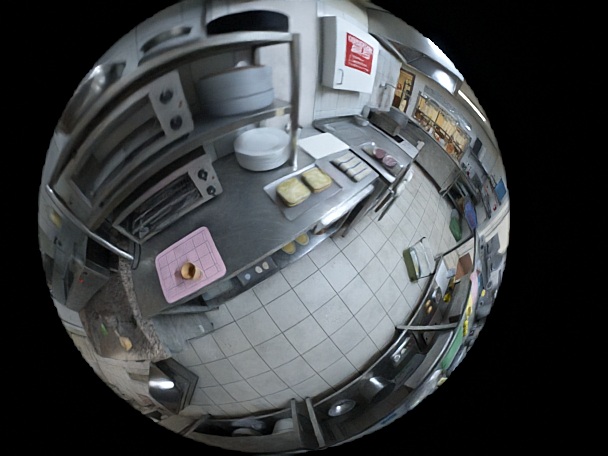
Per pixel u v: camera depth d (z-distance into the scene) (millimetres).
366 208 964
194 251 507
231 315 1105
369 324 950
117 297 412
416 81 918
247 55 371
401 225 1442
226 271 473
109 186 238
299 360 856
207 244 520
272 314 1109
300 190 578
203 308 877
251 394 628
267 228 548
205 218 582
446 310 554
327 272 1270
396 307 972
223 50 292
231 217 578
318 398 548
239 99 351
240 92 325
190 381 551
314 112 860
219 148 741
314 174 618
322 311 1091
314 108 829
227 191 647
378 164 725
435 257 1086
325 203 592
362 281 1186
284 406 515
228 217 579
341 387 592
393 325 873
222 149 757
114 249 369
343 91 785
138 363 533
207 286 446
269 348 939
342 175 672
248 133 719
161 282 439
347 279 1216
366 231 1445
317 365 806
